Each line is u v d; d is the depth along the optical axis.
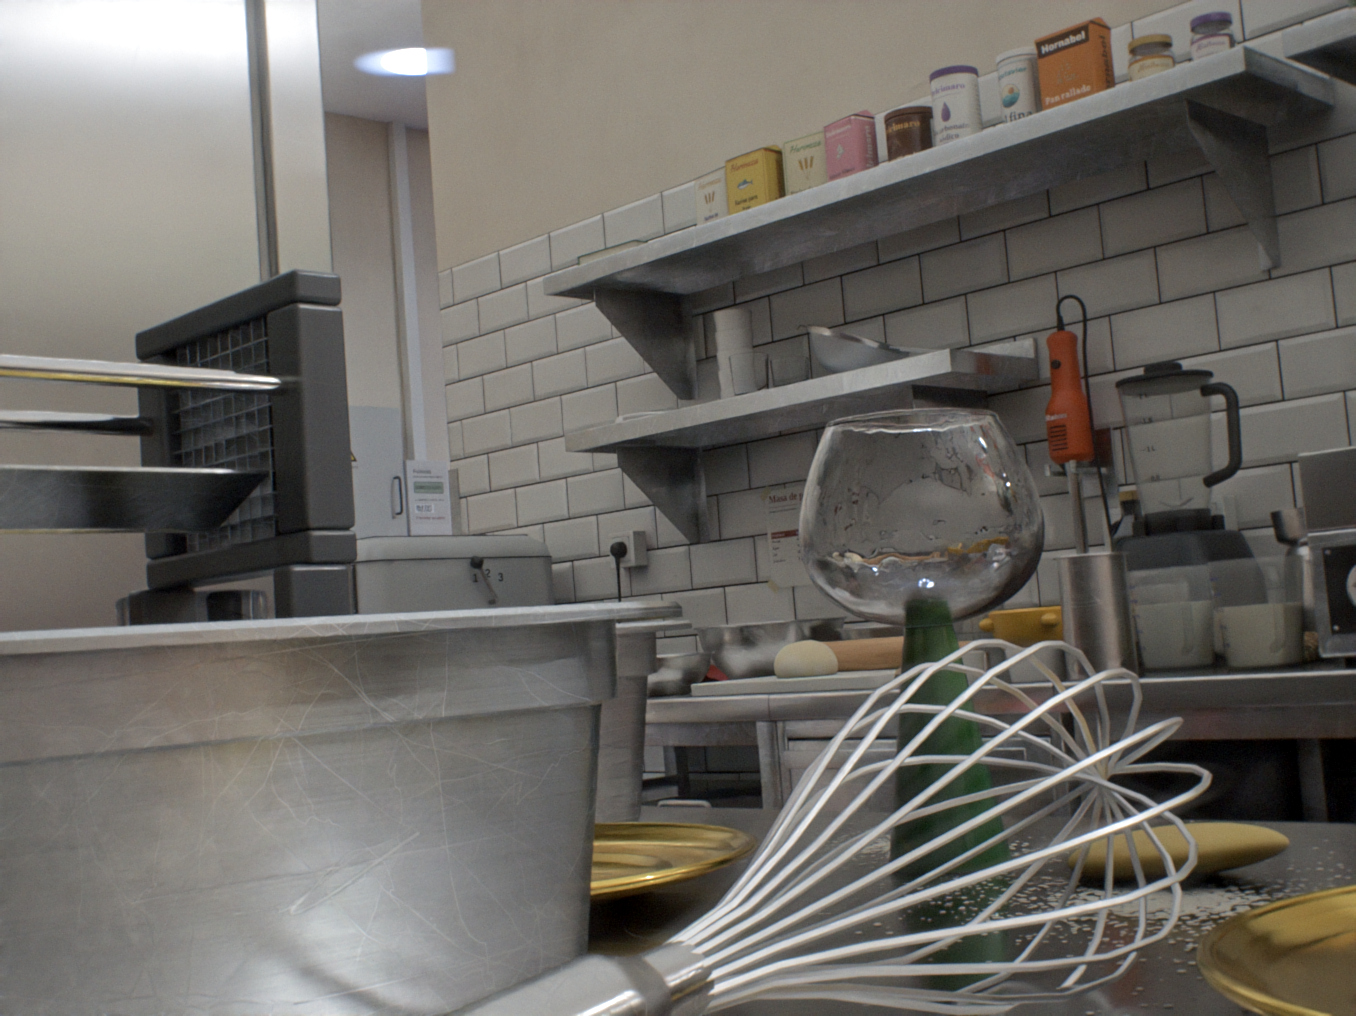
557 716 0.411
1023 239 3.082
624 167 3.889
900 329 3.289
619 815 0.764
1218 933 0.365
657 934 0.505
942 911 0.507
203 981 0.344
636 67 3.861
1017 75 2.887
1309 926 0.390
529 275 4.131
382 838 0.374
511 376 4.179
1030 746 2.249
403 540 3.685
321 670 0.361
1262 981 0.344
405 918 0.379
